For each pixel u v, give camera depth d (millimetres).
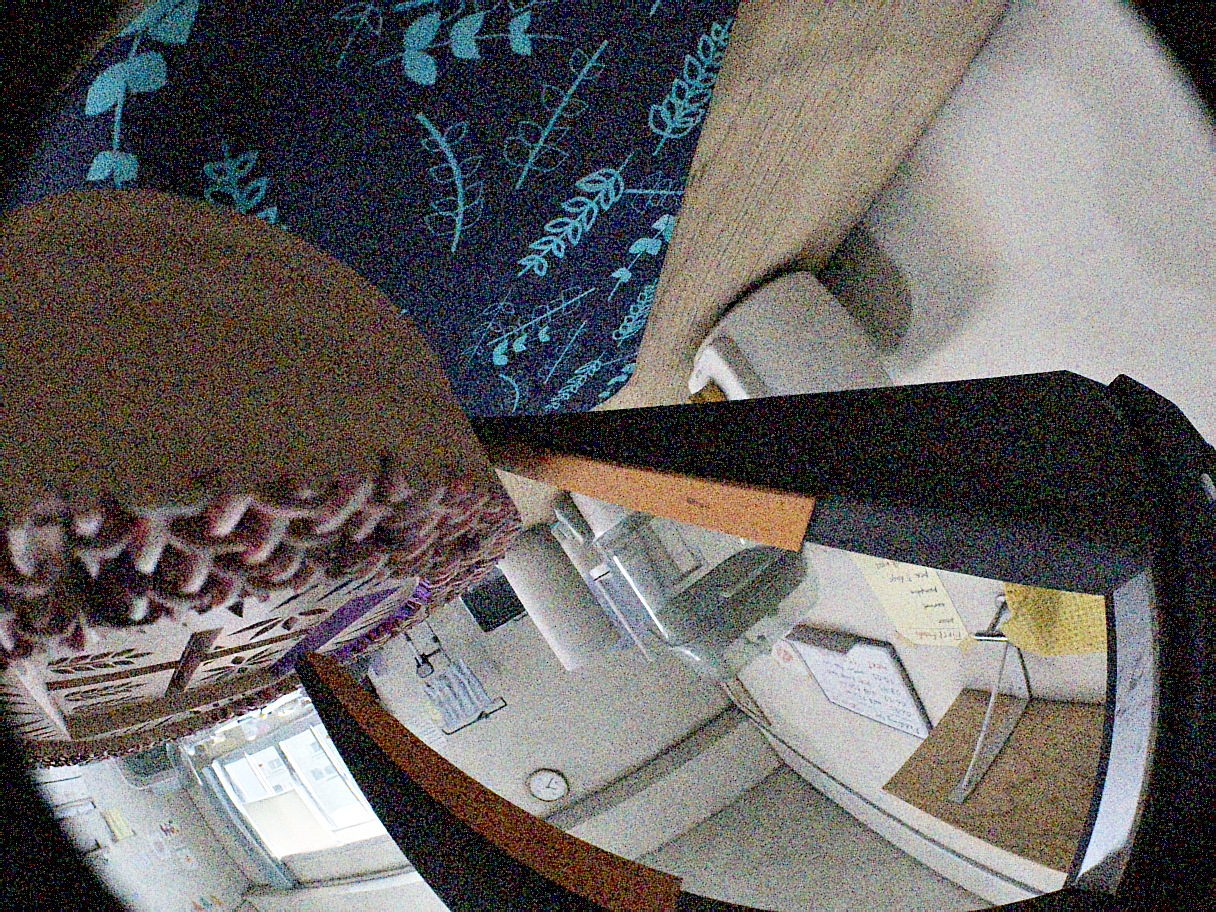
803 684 980
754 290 255
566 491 521
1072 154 75
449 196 78
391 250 81
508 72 55
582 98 71
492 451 65
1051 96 60
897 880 685
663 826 1844
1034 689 243
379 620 68
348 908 1094
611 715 2329
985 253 180
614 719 2322
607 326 190
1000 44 63
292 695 1488
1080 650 141
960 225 185
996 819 149
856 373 234
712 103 94
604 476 56
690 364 348
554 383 212
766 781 1968
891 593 466
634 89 74
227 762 1569
